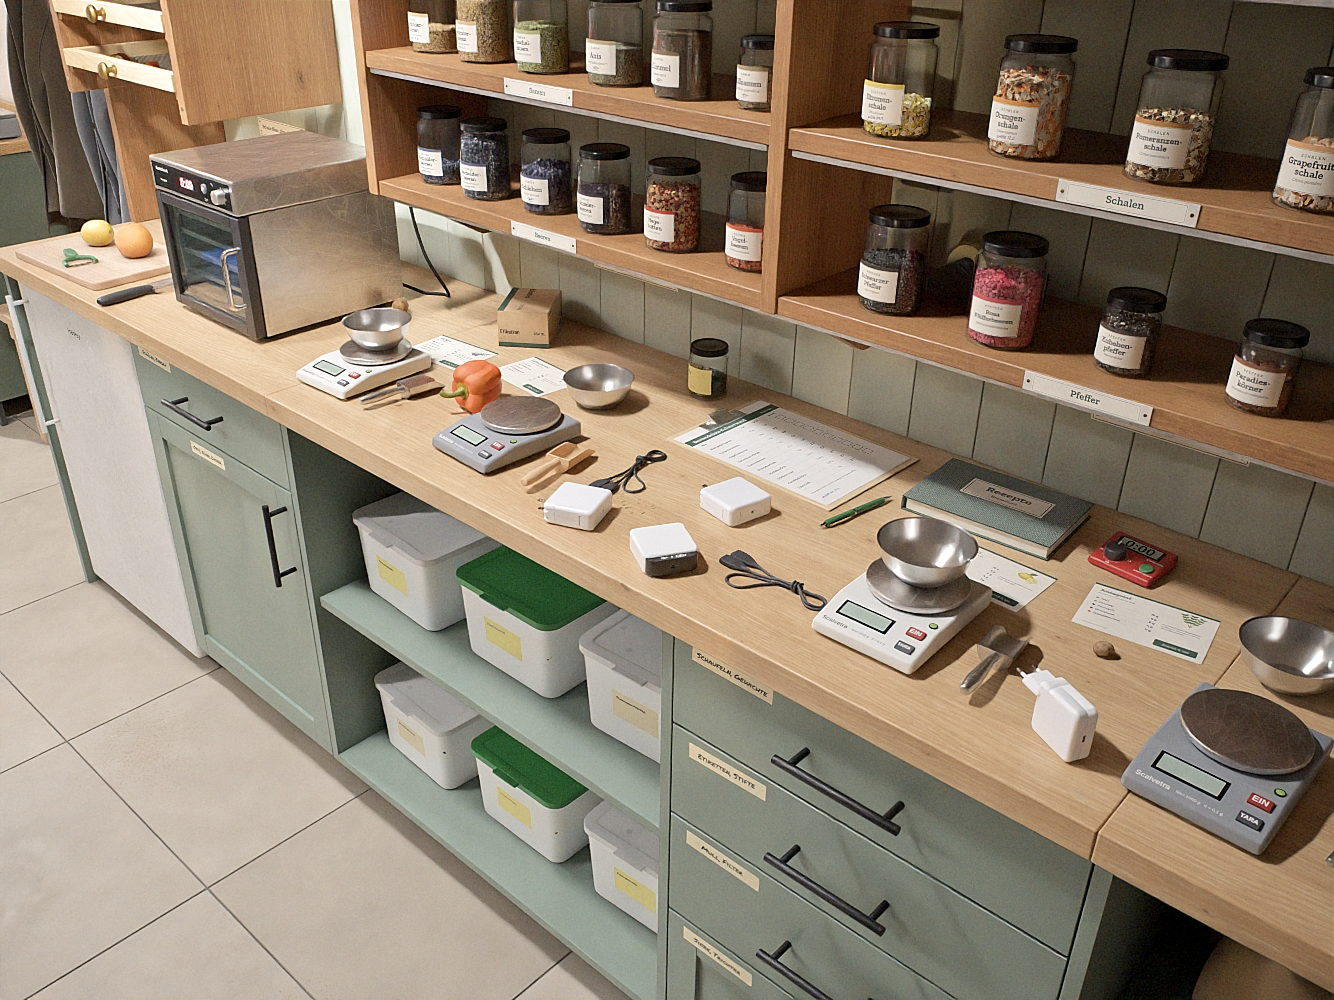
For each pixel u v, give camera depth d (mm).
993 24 1499
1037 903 1193
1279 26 1282
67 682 2693
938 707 1241
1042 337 1434
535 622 1804
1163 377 1326
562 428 1766
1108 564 1480
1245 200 1163
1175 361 1370
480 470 1689
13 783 2399
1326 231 1084
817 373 1897
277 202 2060
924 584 1338
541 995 1967
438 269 2506
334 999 1955
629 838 1912
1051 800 1120
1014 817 1148
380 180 2088
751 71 1513
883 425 1843
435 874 2199
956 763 1175
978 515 1563
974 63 1534
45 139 3339
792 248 1546
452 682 1926
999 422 1699
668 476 1699
